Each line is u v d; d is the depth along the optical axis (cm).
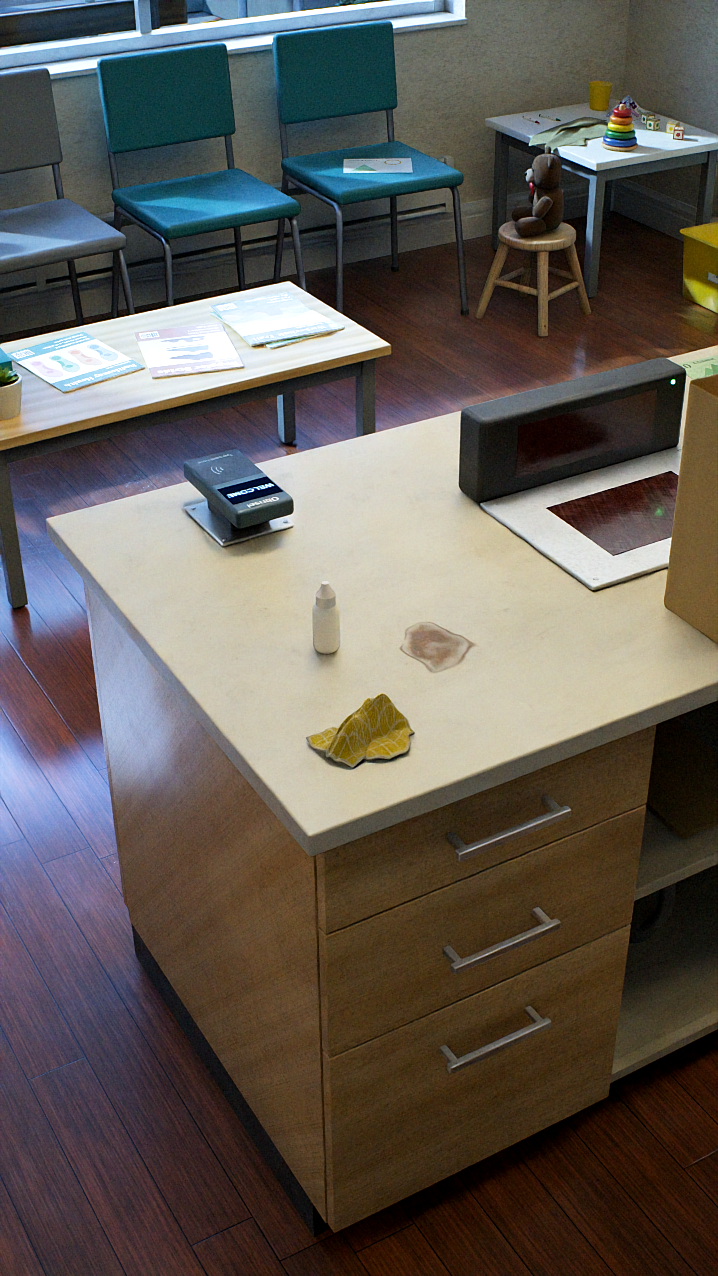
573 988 197.0
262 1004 194.8
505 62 520.9
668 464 220.0
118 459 401.9
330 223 508.6
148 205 435.3
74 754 296.0
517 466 211.0
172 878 215.7
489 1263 202.0
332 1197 192.8
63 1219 208.1
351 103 475.4
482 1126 202.1
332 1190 192.0
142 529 206.8
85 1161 216.3
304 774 162.1
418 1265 201.8
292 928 175.8
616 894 191.5
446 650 181.5
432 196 523.6
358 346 354.2
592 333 471.9
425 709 171.7
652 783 216.9
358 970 172.9
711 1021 224.6
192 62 444.6
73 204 437.1
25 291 466.1
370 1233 206.1
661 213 550.0
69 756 295.5
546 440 211.4
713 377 174.9
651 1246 203.8
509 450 208.9
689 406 174.1
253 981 195.4
